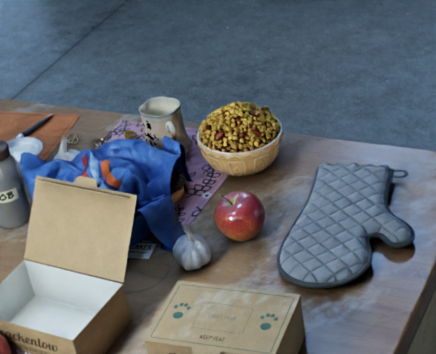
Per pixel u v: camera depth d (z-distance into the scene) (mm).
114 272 1423
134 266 1559
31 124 1973
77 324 1463
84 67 4219
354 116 3602
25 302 1513
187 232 1502
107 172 1628
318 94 3767
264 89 3854
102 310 1382
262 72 3969
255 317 1318
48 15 4719
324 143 1774
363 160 1713
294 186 1677
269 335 1287
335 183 1619
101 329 1387
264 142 1663
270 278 1491
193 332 1311
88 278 1445
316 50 4060
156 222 1566
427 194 1609
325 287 1436
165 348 1306
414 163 1685
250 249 1554
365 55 3968
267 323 1305
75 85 4096
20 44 4495
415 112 3568
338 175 1637
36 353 1390
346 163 1713
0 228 1694
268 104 3756
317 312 1416
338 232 1513
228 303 1348
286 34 4215
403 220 1562
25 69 4280
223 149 1667
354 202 1570
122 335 1432
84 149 1709
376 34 4103
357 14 4279
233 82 3934
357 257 1460
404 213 1576
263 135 1679
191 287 1386
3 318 1475
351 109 3645
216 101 3828
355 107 3653
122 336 1430
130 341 1419
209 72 4030
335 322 1394
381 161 1703
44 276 1493
